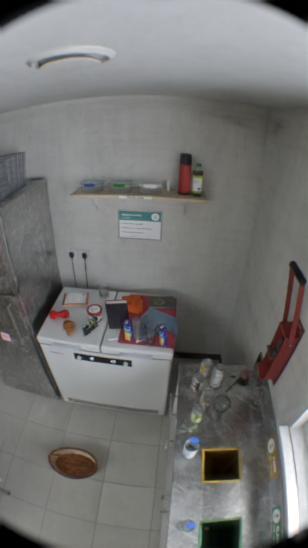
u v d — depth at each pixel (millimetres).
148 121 1504
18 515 1104
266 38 239
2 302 1492
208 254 2006
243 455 1026
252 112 1395
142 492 1486
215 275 2103
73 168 1710
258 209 1729
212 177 1681
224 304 2255
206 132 1514
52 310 1790
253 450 1044
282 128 1200
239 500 814
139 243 2004
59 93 1019
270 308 1409
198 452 1059
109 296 2049
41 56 335
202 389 1384
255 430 1143
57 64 380
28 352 1749
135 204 1836
